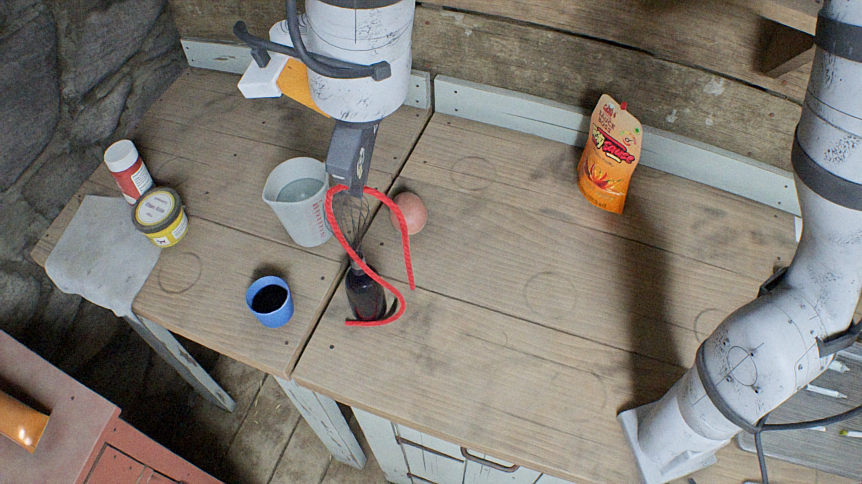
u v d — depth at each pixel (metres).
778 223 0.875
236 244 0.883
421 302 0.811
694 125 0.871
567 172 0.948
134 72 1.085
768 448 0.652
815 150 0.293
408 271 0.636
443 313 0.800
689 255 0.842
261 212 0.919
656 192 0.919
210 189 0.955
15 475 0.636
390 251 0.864
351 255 0.646
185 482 0.961
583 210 0.899
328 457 1.557
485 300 0.810
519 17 0.840
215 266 0.859
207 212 0.925
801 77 0.703
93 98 0.990
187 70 1.178
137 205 0.854
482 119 1.019
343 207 0.918
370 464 1.545
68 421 0.687
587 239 0.866
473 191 0.929
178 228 0.870
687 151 0.889
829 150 0.281
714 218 0.884
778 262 0.828
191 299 0.825
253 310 0.754
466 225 0.889
